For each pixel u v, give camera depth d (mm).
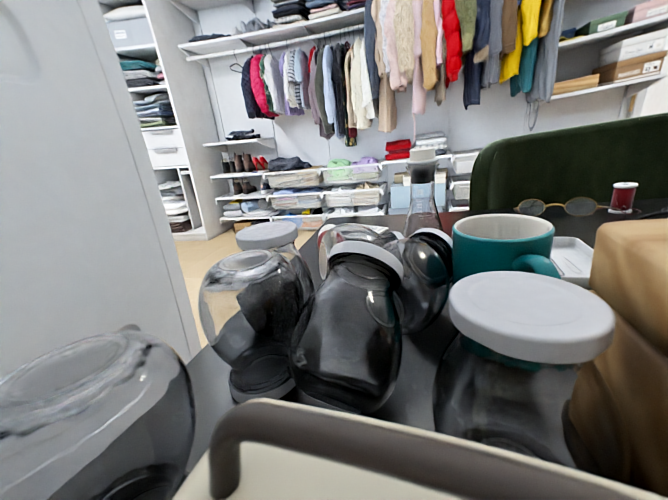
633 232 174
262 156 3400
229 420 90
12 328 321
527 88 2527
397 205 3098
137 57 3484
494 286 181
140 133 443
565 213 629
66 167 360
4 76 326
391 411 249
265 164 3482
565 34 2592
